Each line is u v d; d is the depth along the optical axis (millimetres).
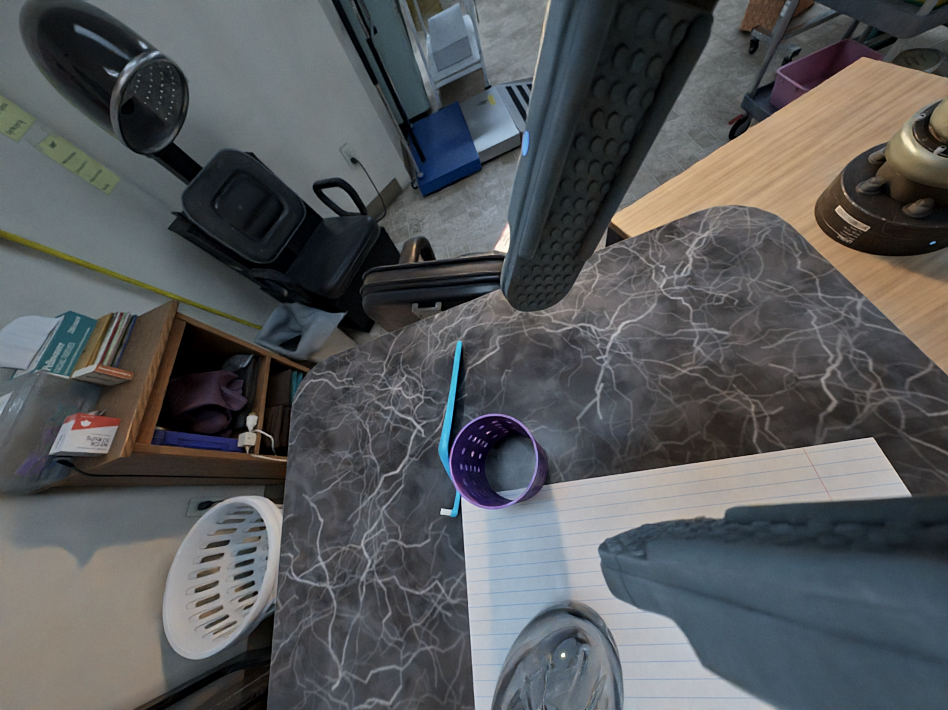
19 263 847
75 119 1034
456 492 220
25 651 674
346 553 231
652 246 258
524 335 260
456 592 199
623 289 250
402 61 1951
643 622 167
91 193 1058
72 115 1026
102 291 1002
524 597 187
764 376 196
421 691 184
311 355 1355
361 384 291
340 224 1404
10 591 680
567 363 239
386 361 293
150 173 1217
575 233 79
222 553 1092
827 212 380
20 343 754
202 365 1132
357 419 276
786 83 1185
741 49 1661
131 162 1168
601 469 203
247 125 1350
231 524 1041
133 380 774
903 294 339
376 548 226
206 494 1102
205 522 967
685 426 198
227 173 1187
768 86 1301
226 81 1237
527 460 219
